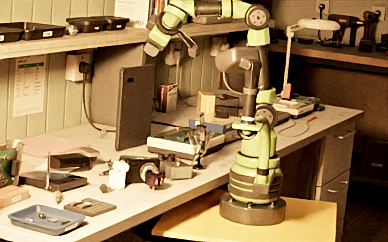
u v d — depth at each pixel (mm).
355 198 5097
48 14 2642
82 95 2884
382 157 4882
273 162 2268
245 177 2257
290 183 3328
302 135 2996
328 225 2308
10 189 2002
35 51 2261
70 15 2749
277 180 2276
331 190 3382
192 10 2200
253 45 2231
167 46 3303
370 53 4940
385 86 5314
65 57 2760
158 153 2547
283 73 5612
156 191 2171
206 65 3688
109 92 2878
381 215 4788
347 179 3613
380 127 5364
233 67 1910
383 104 5336
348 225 4562
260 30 2219
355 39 5338
